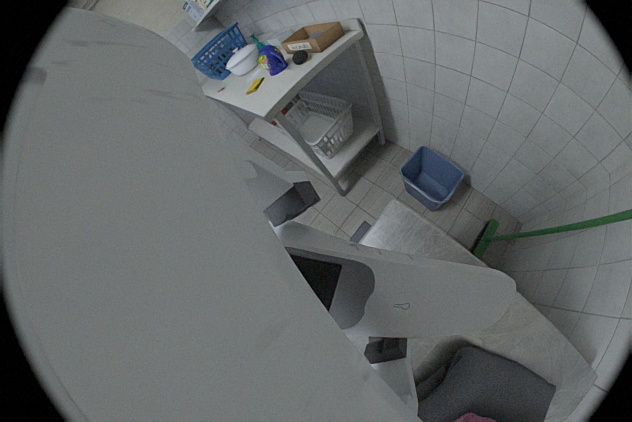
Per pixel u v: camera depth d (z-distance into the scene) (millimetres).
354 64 832
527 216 726
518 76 295
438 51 460
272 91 603
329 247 62
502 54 282
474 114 591
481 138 665
